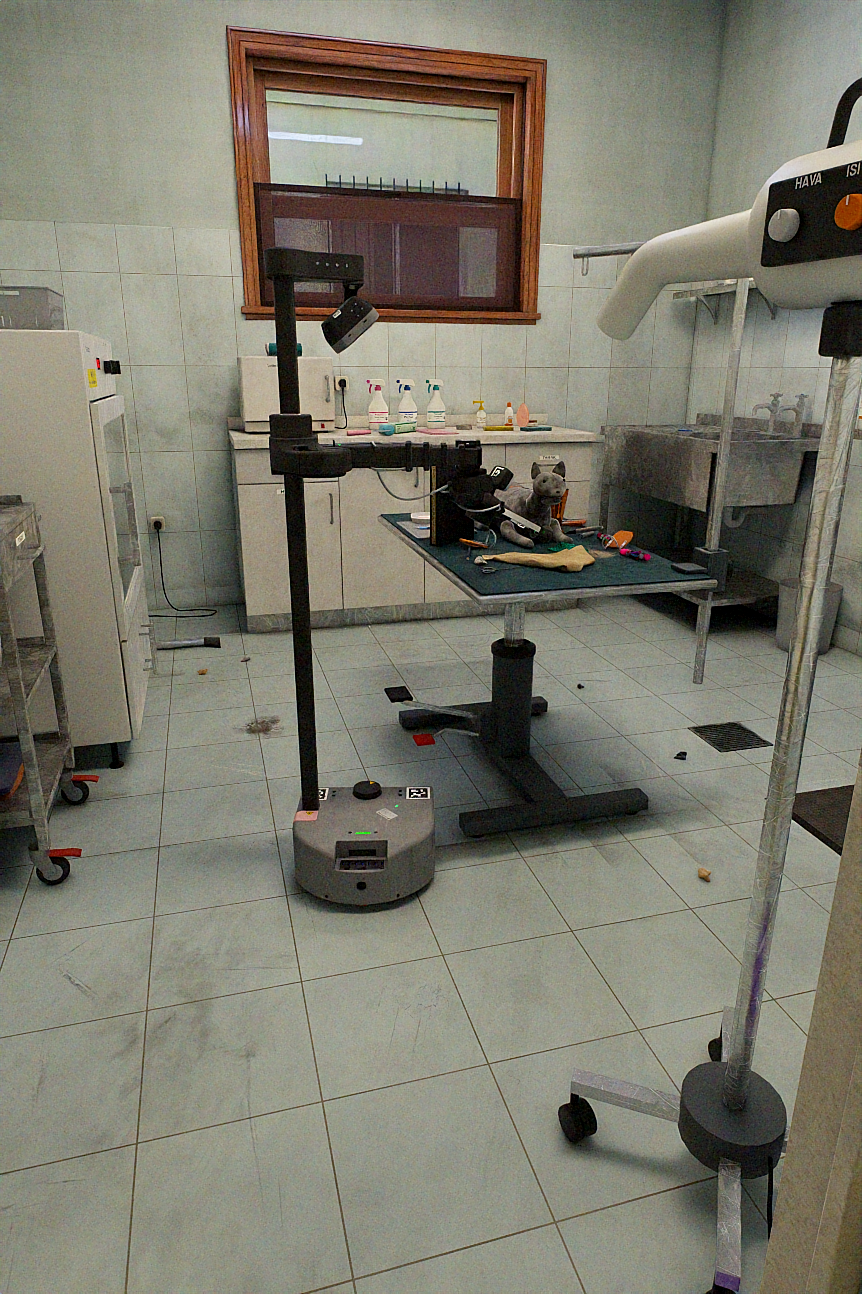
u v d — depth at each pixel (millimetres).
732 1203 1107
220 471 4122
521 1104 1393
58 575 2309
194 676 3328
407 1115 1371
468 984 1664
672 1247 1166
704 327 4477
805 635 972
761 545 4168
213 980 1673
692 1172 1276
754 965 1125
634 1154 1305
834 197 781
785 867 2060
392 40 3747
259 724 2877
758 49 3896
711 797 2397
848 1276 505
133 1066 1466
